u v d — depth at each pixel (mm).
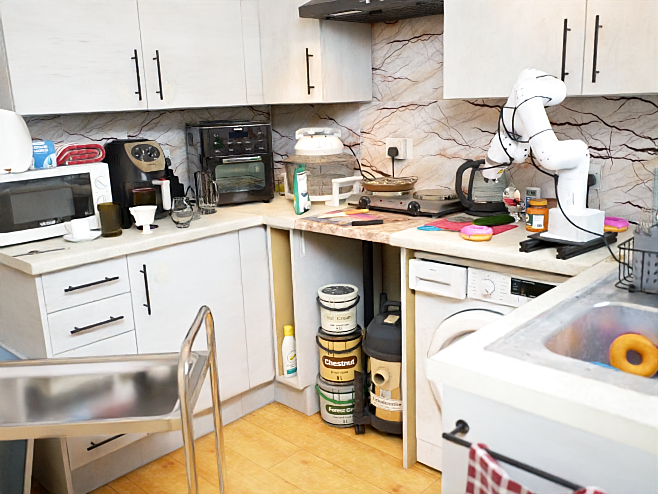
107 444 2250
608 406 939
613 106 2154
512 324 1281
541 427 1002
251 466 2414
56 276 2031
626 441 909
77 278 2084
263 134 2777
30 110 2146
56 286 2035
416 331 2249
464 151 2588
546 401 986
